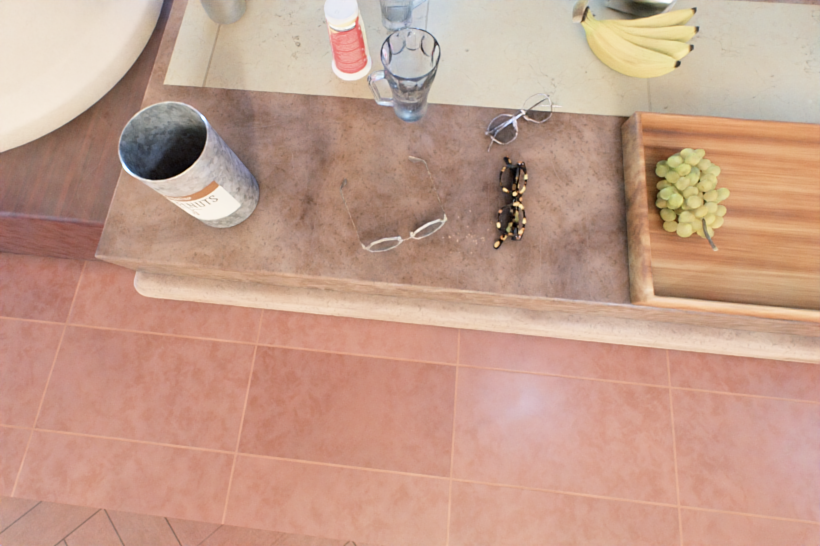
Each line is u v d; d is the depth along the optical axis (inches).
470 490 40.24
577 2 23.09
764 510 39.07
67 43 28.11
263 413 42.74
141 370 44.29
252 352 44.48
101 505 40.81
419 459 41.13
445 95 24.70
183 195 18.20
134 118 17.62
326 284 23.43
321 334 44.80
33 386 44.15
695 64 24.80
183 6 27.20
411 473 40.80
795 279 20.83
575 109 24.19
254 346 44.65
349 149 23.93
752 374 42.42
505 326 25.29
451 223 22.51
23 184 29.22
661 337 24.65
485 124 24.13
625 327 24.75
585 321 24.91
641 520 39.14
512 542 38.94
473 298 22.94
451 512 39.77
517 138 23.82
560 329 25.01
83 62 29.11
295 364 44.00
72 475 41.63
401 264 21.95
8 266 47.98
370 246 20.62
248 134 24.40
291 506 40.30
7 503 41.10
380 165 23.59
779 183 22.27
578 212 22.47
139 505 40.71
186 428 42.55
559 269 21.63
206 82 25.45
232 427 42.45
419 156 23.68
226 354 44.50
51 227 32.53
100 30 29.37
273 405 42.93
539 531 39.13
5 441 42.70
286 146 24.11
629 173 22.38
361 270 21.92
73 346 45.21
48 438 42.67
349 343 44.45
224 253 22.40
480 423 41.88
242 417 42.69
